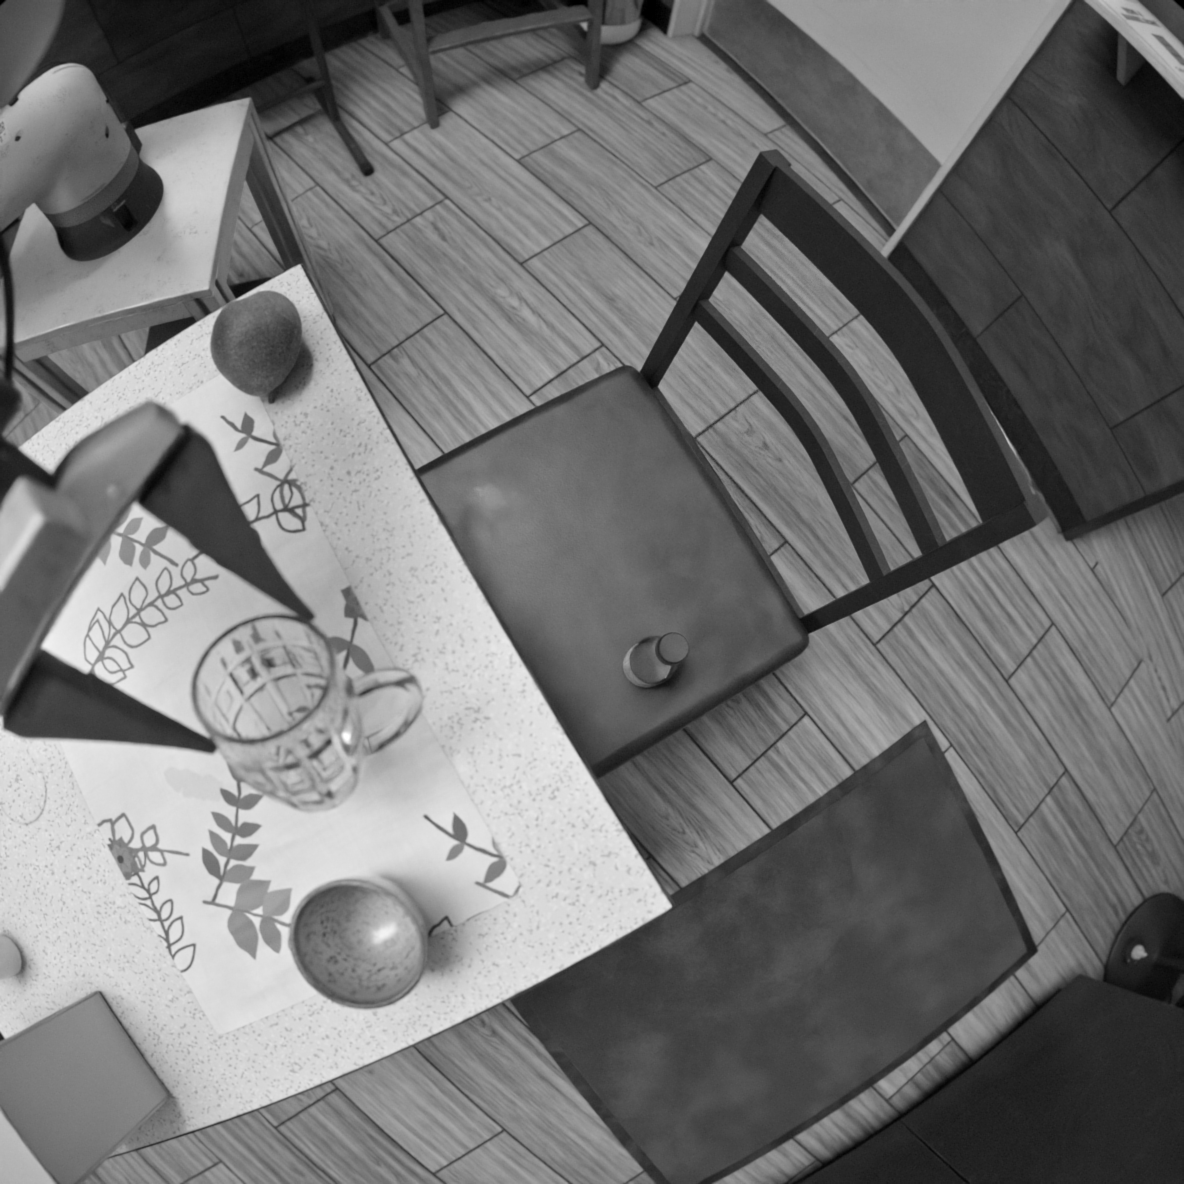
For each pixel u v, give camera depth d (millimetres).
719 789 1266
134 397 531
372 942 473
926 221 1279
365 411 543
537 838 506
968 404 506
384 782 502
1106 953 1268
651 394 857
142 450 256
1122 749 1341
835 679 1311
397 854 495
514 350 1361
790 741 1288
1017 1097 951
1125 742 1344
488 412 1337
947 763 1301
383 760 504
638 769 1261
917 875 1262
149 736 323
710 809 1259
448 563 530
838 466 699
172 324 1061
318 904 431
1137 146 726
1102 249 925
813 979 1219
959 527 1379
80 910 464
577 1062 1166
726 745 1278
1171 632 1396
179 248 696
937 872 1265
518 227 1407
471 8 1530
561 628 804
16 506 176
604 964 1199
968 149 1053
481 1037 1166
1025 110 877
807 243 562
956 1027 1224
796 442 1376
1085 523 1316
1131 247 865
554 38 1522
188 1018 460
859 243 511
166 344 540
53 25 128
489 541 813
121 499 258
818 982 1218
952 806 1287
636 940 1210
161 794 486
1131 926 1264
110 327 710
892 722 1307
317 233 1375
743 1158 1153
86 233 646
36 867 465
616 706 796
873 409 614
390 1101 1129
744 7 1354
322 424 539
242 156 751
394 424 1321
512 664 523
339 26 1412
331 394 543
